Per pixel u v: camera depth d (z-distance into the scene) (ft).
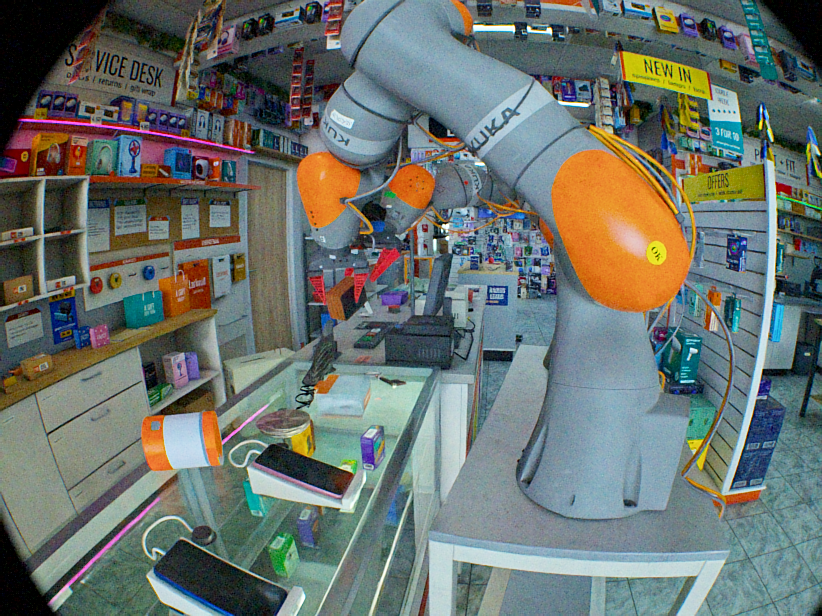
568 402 1.817
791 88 5.650
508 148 1.548
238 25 6.162
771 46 4.725
